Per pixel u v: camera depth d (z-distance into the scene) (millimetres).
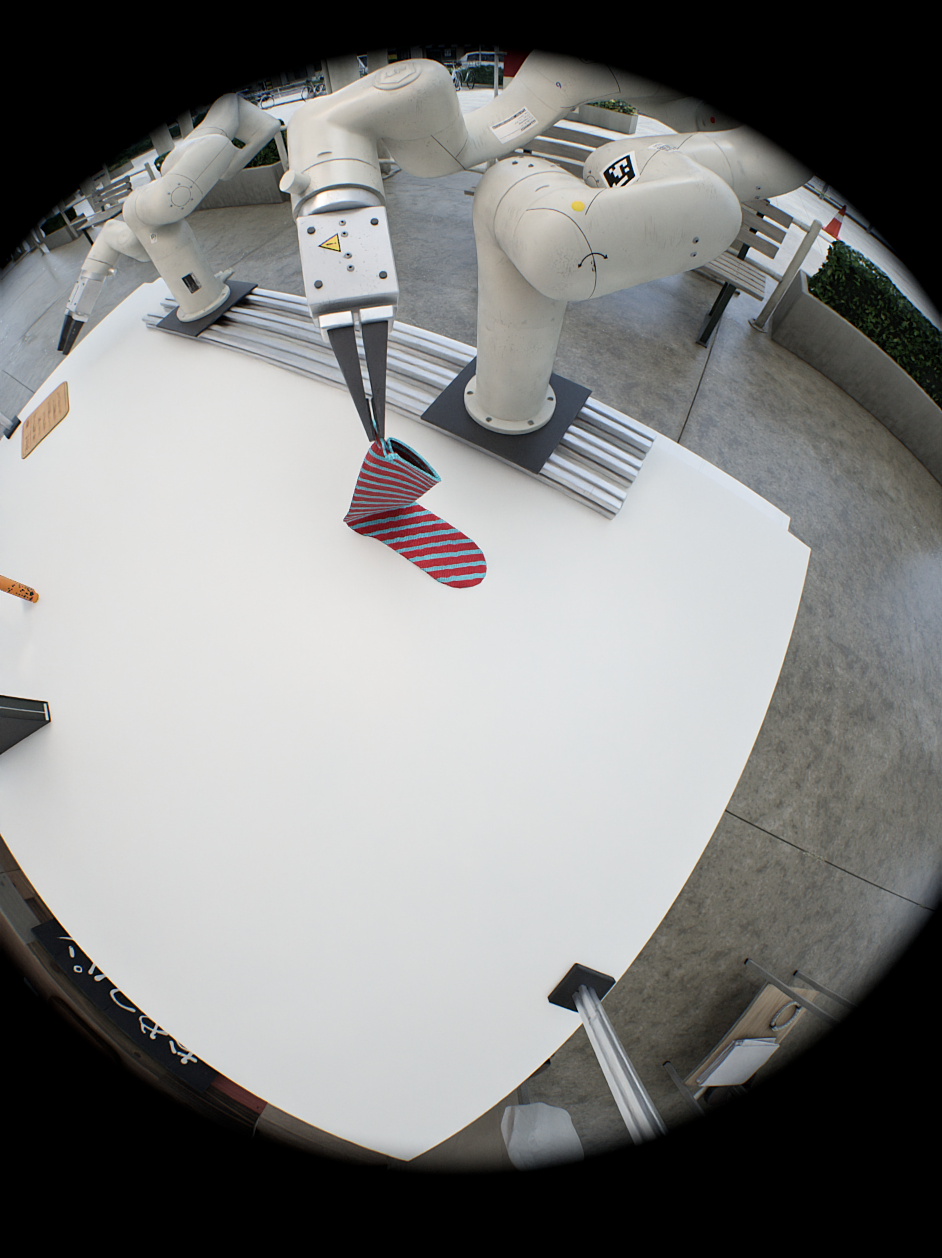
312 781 422
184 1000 332
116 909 367
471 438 494
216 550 503
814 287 1430
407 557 487
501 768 423
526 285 311
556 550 489
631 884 380
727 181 183
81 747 431
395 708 443
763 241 1185
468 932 372
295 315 620
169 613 480
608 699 439
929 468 1486
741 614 460
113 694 451
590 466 517
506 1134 469
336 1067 312
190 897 380
